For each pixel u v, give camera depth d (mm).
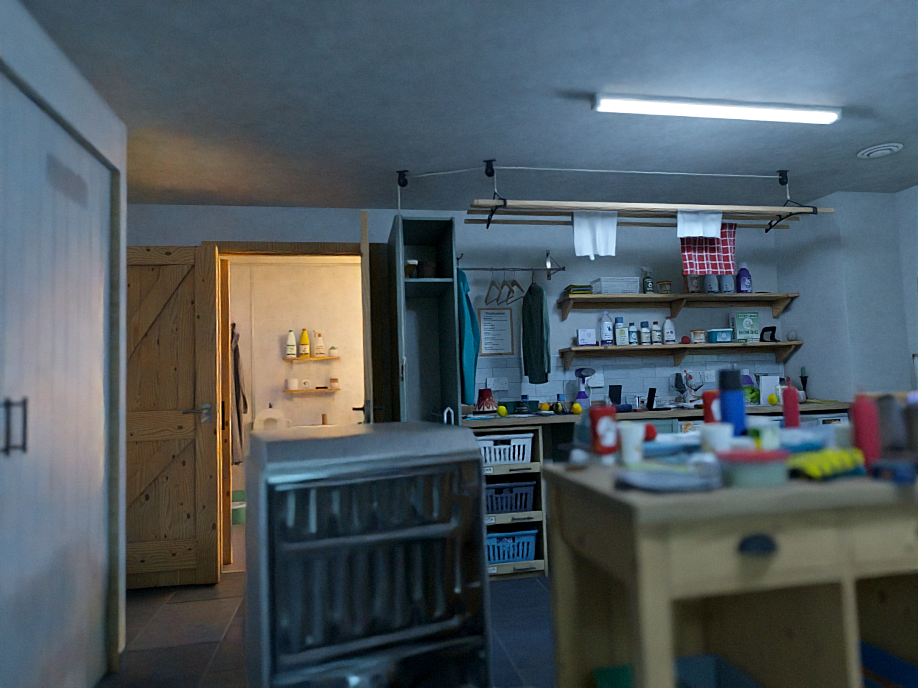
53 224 2063
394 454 1968
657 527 1202
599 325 4282
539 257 4234
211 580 3520
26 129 1901
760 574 1239
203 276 3638
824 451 1426
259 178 3384
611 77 2391
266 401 5567
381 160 3180
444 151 3087
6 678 1725
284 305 5661
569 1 1902
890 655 1664
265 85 2358
